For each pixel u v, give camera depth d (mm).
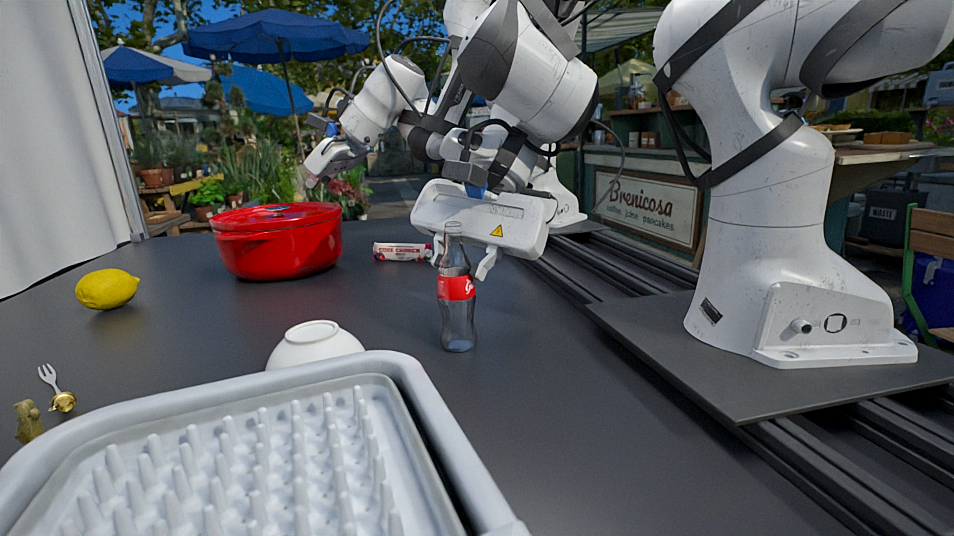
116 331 753
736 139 478
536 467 408
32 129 1099
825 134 1903
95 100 1360
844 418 444
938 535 296
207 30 4510
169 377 597
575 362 585
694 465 402
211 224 943
